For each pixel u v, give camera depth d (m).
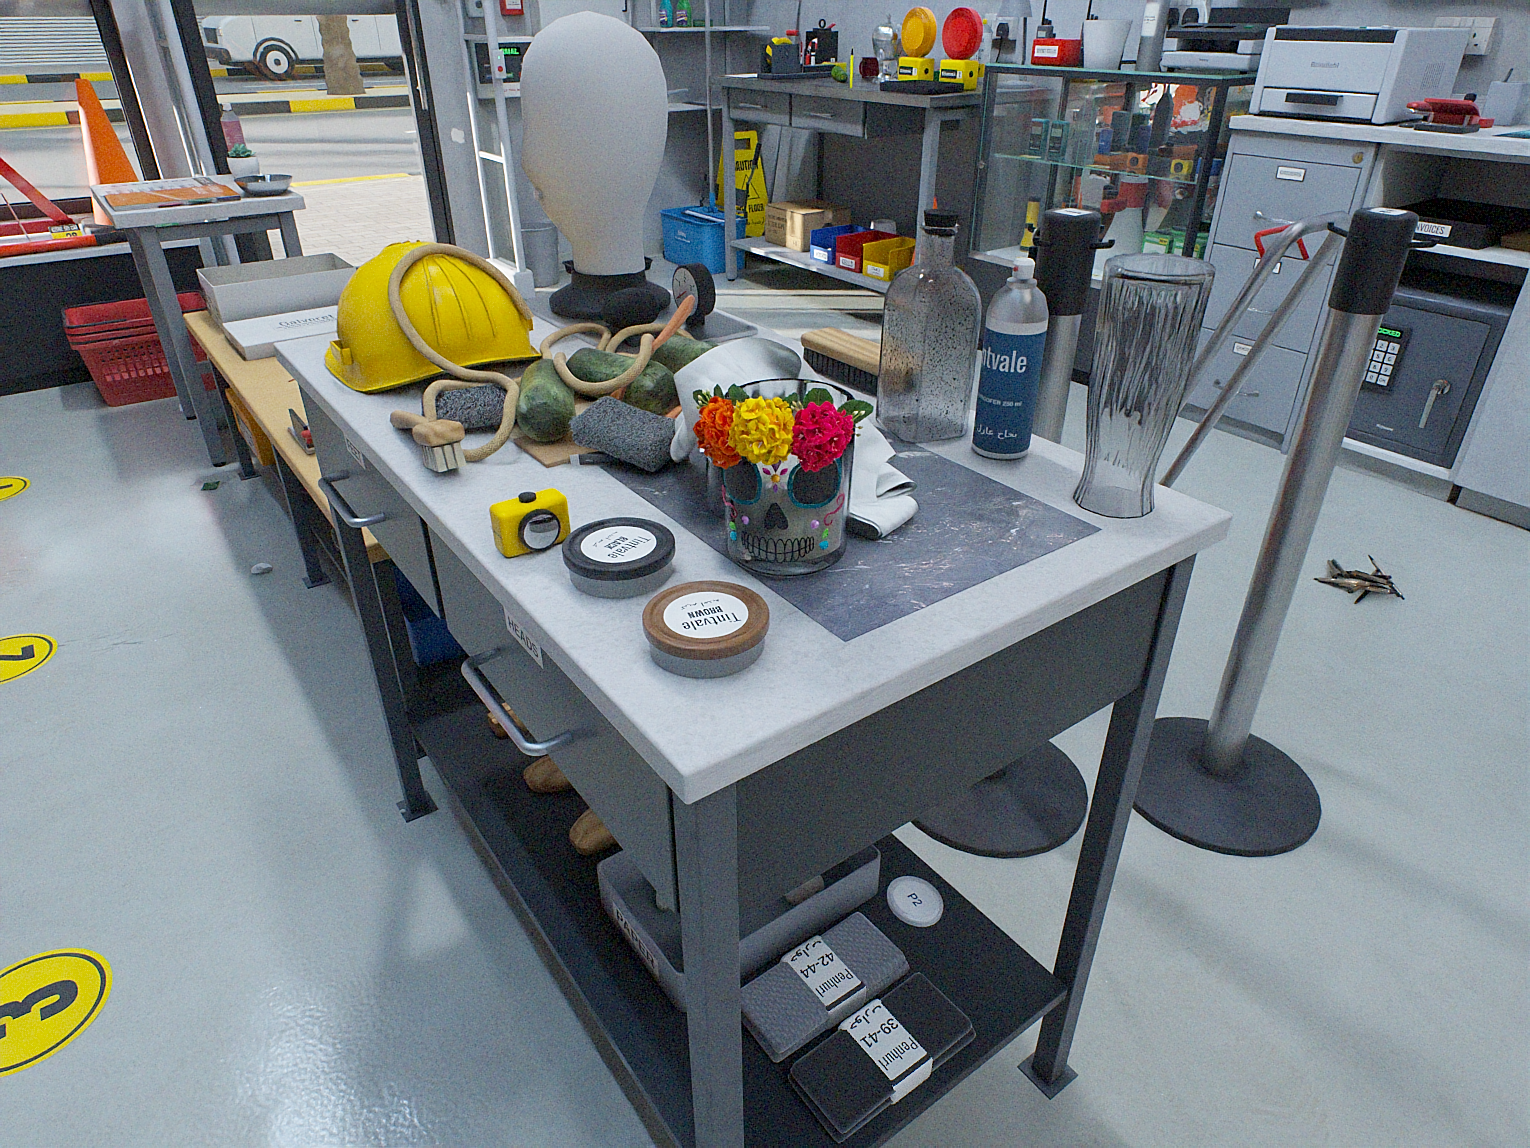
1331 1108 1.191
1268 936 1.411
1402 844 1.565
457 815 1.623
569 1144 1.154
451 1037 1.274
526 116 1.194
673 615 0.640
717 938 0.654
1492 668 1.979
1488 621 2.130
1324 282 2.680
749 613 0.642
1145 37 3.196
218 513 2.588
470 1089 1.213
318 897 1.474
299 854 1.549
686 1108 0.999
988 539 0.781
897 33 3.742
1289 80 2.640
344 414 1.024
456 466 0.877
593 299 1.304
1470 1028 1.284
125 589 2.252
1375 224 1.194
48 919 1.439
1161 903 1.463
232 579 2.290
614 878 1.220
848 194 4.778
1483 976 1.352
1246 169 2.759
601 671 0.629
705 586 0.672
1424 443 2.643
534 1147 1.151
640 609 0.693
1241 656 1.531
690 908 0.646
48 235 3.526
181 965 1.370
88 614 2.159
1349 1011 1.306
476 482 0.878
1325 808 1.635
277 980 1.349
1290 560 1.428
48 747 1.772
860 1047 1.019
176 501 2.651
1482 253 2.408
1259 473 2.803
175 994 1.330
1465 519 2.552
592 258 1.294
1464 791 1.670
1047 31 3.299
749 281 4.752
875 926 1.196
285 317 2.432
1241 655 1.530
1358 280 1.228
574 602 0.701
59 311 3.344
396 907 1.457
